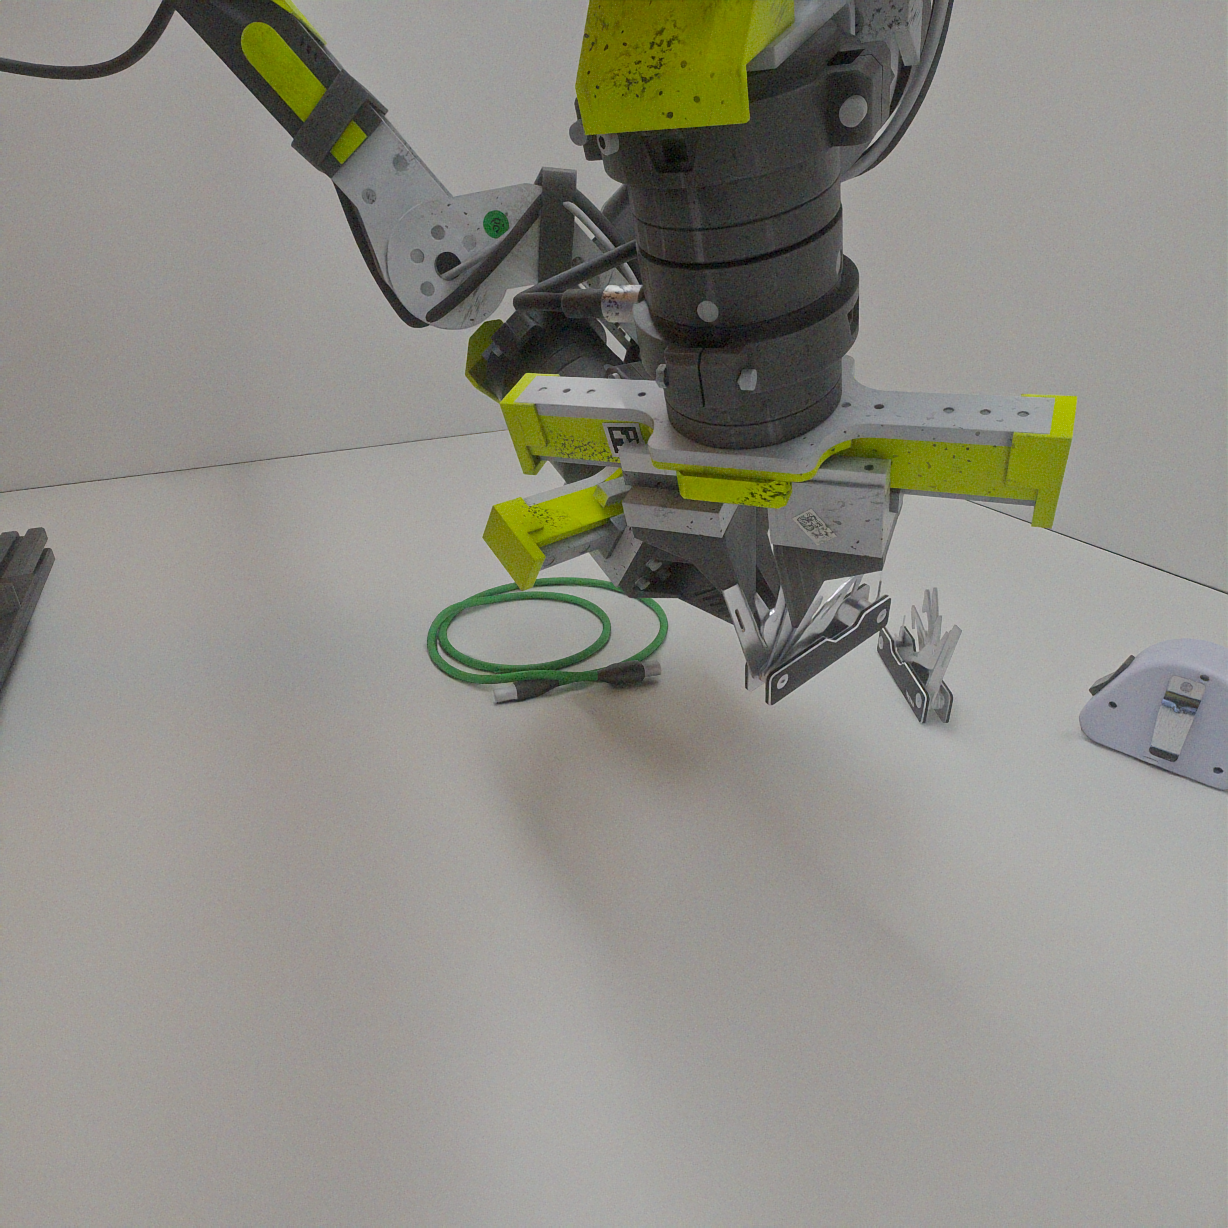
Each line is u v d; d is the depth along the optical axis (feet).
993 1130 0.802
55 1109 0.840
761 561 1.237
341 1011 0.936
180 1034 0.914
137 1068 0.878
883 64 0.606
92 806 1.274
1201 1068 0.856
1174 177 1.805
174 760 1.379
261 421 3.040
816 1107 0.826
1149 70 1.807
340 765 1.357
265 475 2.908
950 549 2.159
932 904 1.063
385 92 2.795
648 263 0.722
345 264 2.951
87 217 2.589
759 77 0.582
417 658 1.681
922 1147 0.789
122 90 2.504
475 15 2.817
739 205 0.642
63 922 1.064
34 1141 0.811
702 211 0.650
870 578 2.000
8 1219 0.748
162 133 2.585
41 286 2.608
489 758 1.367
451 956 1.003
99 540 2.343
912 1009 0.924
